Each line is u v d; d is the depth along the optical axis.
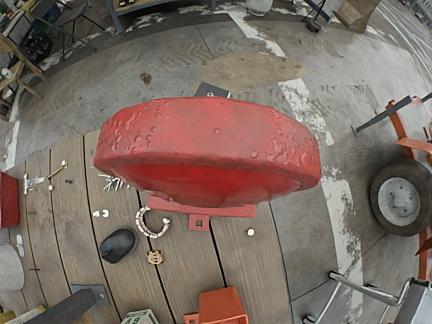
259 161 0.057
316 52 1.314
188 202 0.110
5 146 1.201
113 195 0.373
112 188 0.377
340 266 0.816
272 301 0.292
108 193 0.374
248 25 1.417
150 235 0.329
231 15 1.473
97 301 0.299
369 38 1.502
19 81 0.971
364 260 0.795
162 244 0.342
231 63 1.262
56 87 1.326
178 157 0.059
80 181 0.385
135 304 0.304
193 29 1.408
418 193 0.449
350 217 0.904
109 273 0.325
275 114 0.062
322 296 0.771
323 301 0.757
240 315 0.199
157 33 1.416
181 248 0.338
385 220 0.727
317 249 0.874
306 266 0.851
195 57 1.294
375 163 0.990
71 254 0.336
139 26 1.476
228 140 0.056
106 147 0.074
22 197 0.379
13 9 0.889
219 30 1.393
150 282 0.319
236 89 1.190
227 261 0.326
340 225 0.899
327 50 1.332
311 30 1.412
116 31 1.486
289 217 0.947
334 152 1.037
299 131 0.066
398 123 0.647
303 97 1.162
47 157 0.408
